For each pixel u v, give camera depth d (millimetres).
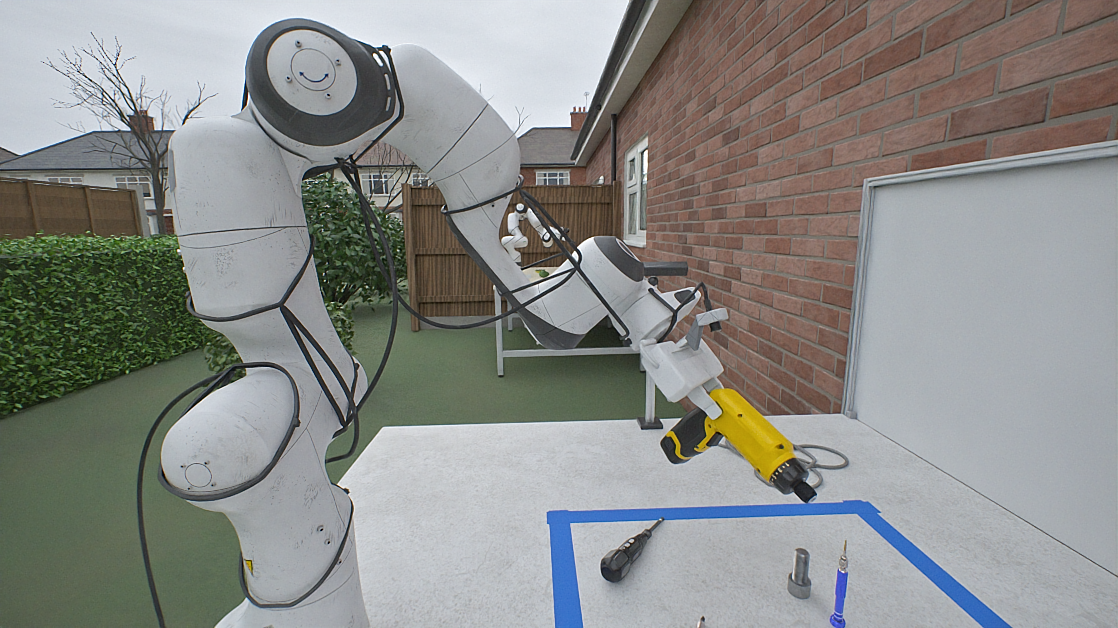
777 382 1962
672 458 714
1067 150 752
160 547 1919
